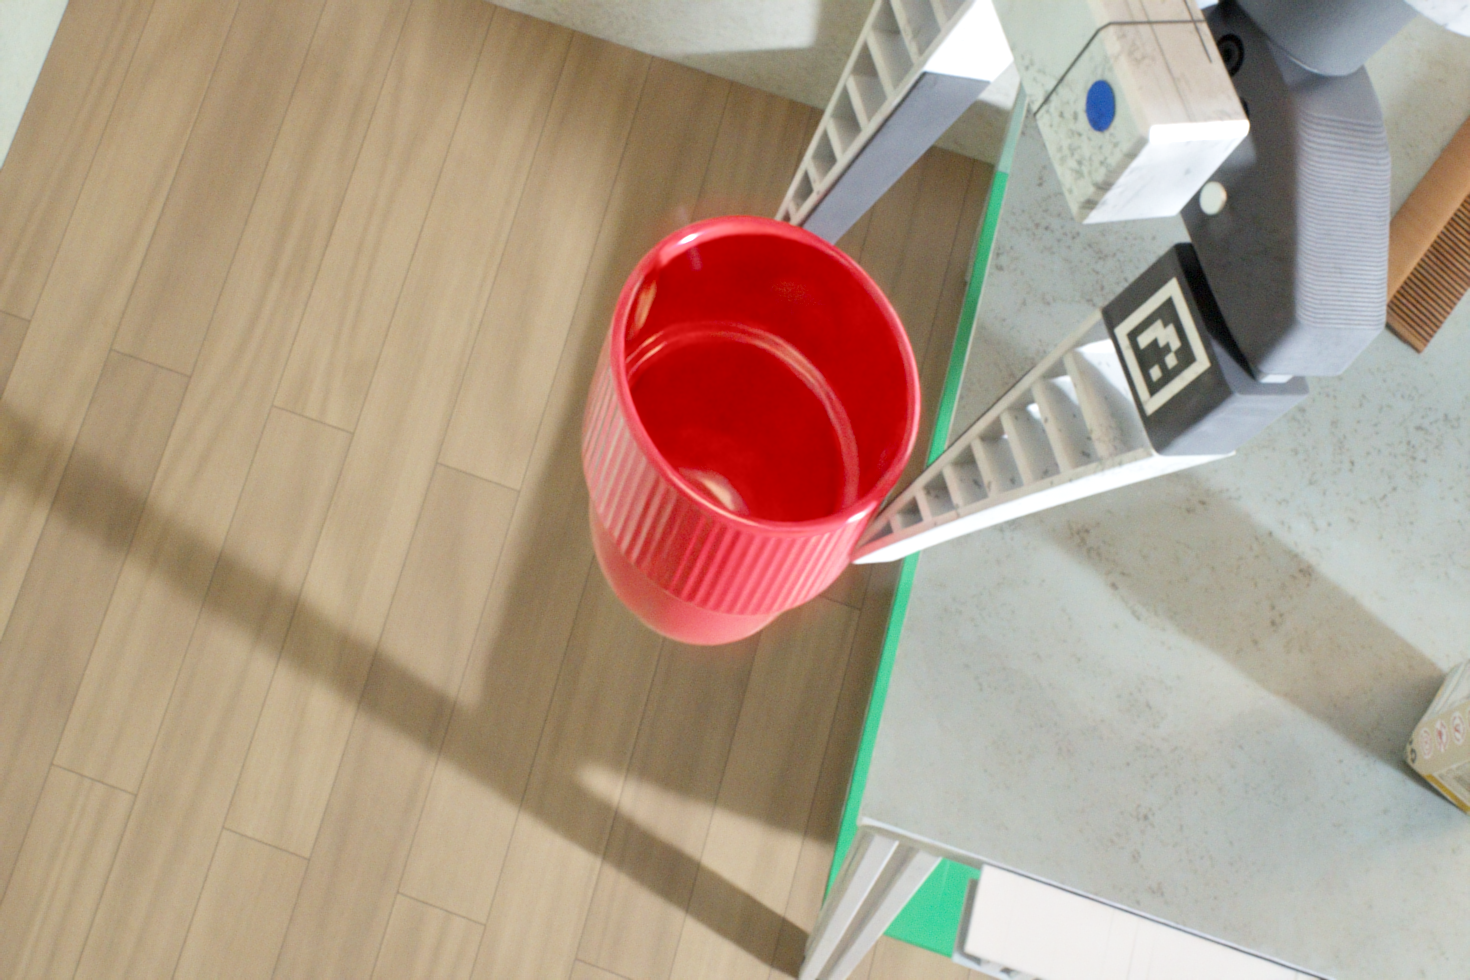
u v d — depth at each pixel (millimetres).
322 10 1817
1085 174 324
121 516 1683
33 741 1630
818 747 1624
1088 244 762
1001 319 754
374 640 1652
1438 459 737
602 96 1791
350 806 1613
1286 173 346
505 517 1681
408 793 1616
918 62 431
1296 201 346
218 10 1818
